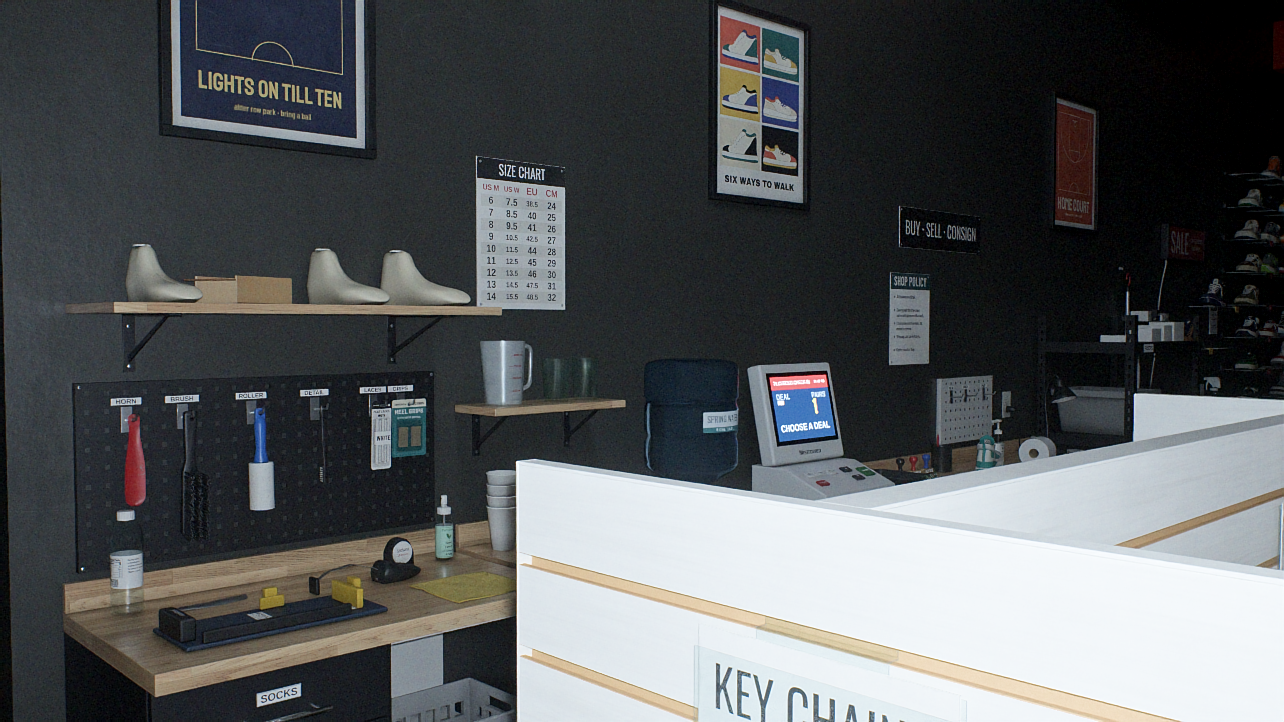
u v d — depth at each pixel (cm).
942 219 438.1
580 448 308.6
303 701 197.3
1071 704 55.4
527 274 293.1
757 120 356.9
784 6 365.8
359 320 259.1
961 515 72.9
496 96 284.9
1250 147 694.5
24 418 209.7
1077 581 53.7
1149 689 51.3
